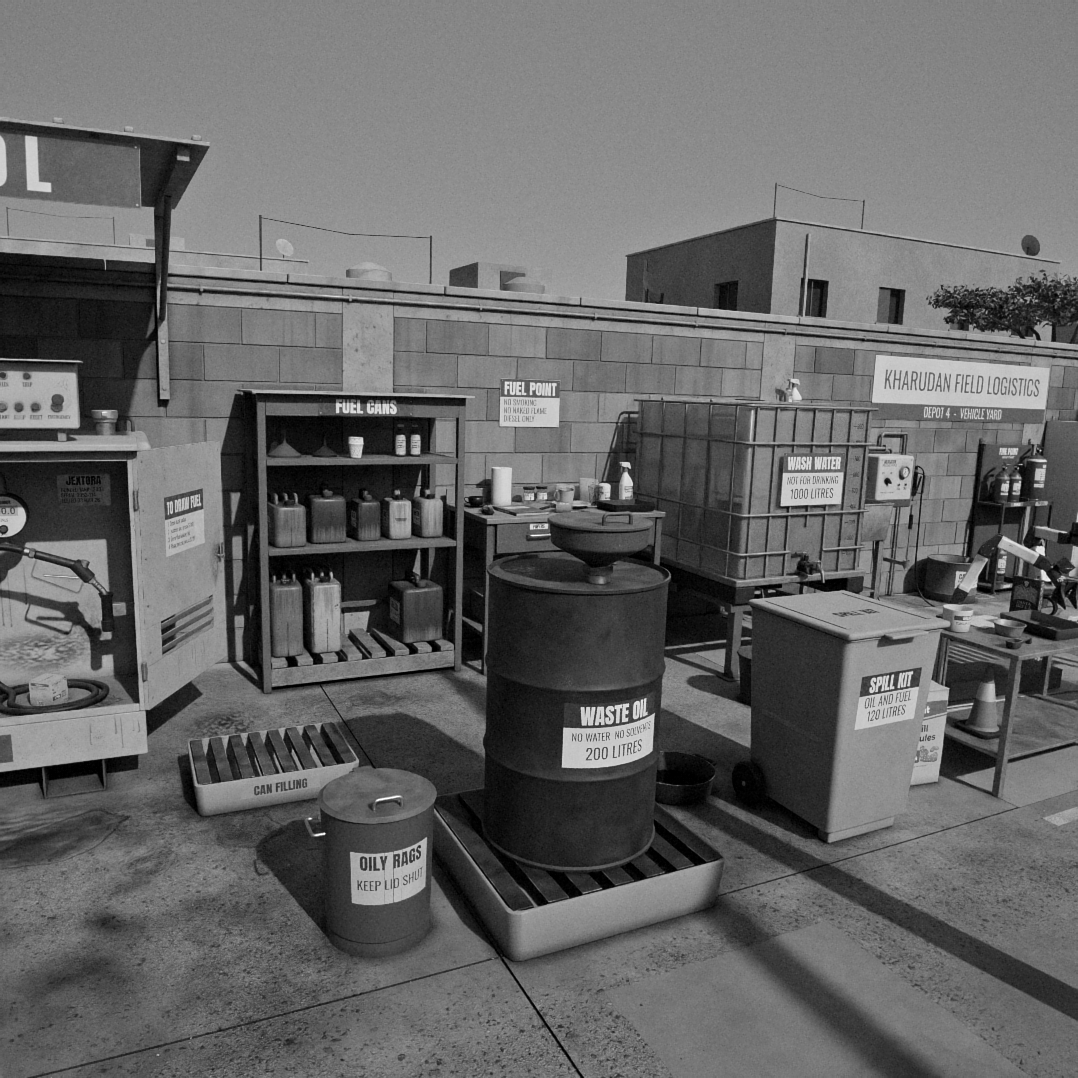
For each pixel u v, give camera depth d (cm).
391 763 368.2
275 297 469.6
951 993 231.8
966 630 371.4
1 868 276.4
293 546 444.4
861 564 698.9
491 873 255.9
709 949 249.4
